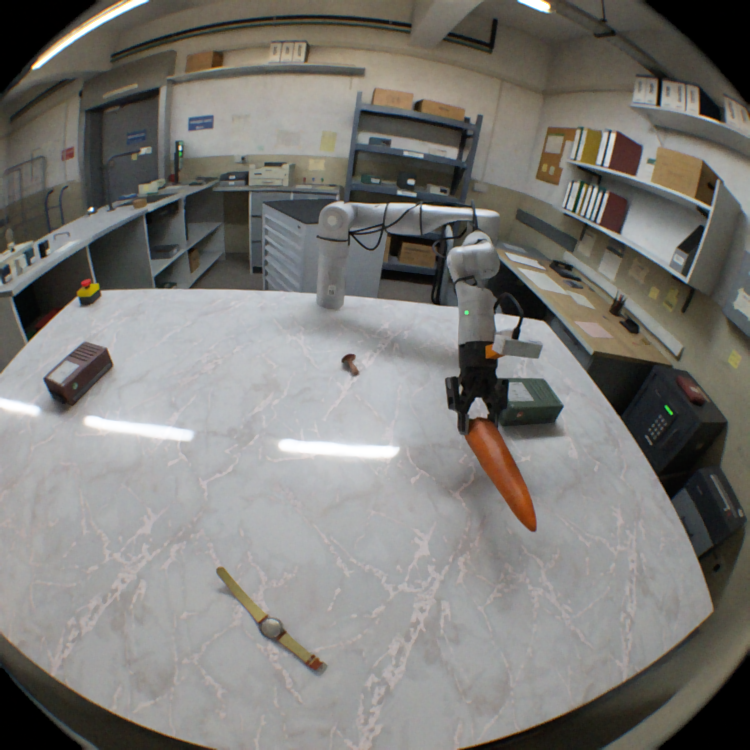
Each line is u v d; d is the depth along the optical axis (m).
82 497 0.431
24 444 0.463
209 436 0.601
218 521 0.472
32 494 0.392
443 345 0.969
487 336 0.576
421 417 0.723
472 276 0.603
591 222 1.750
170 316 0.916
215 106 2.375
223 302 1.013
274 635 0.346
